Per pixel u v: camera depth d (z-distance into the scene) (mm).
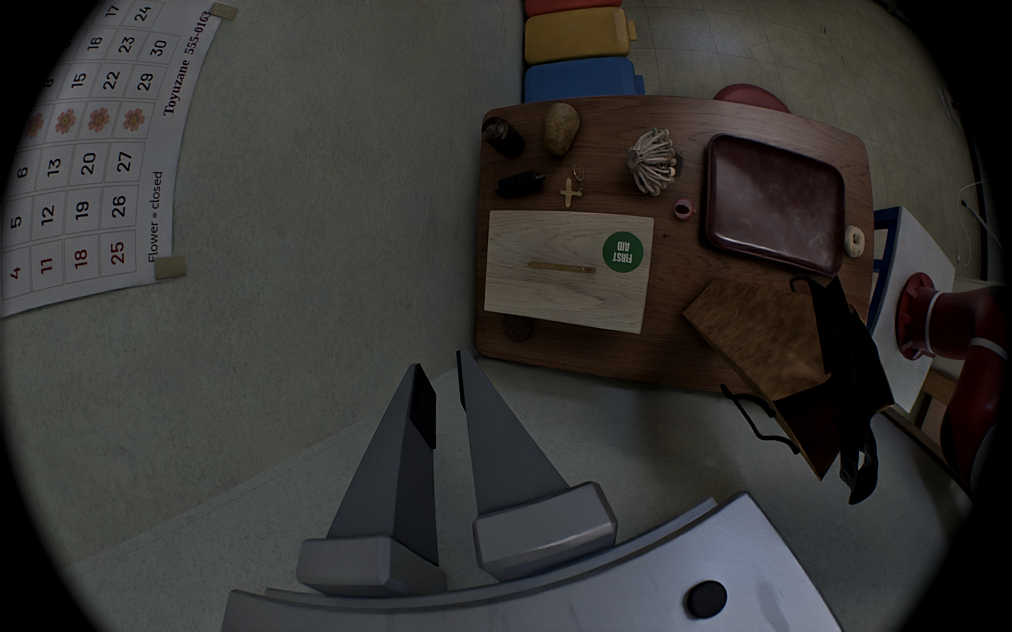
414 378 108
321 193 292
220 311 203
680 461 303
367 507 58
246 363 232
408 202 435
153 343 138
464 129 539
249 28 131
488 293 470
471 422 78
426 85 408
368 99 314
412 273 470
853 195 244
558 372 617
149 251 126
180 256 156
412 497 68
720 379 433
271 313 257
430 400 113
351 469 285
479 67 541
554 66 677
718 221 389
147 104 79
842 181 242
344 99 280
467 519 235
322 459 291
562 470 309
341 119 287
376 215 379
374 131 340
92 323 79
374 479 66
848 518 116
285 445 275
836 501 147
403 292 456
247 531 160
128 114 66
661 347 475
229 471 203
